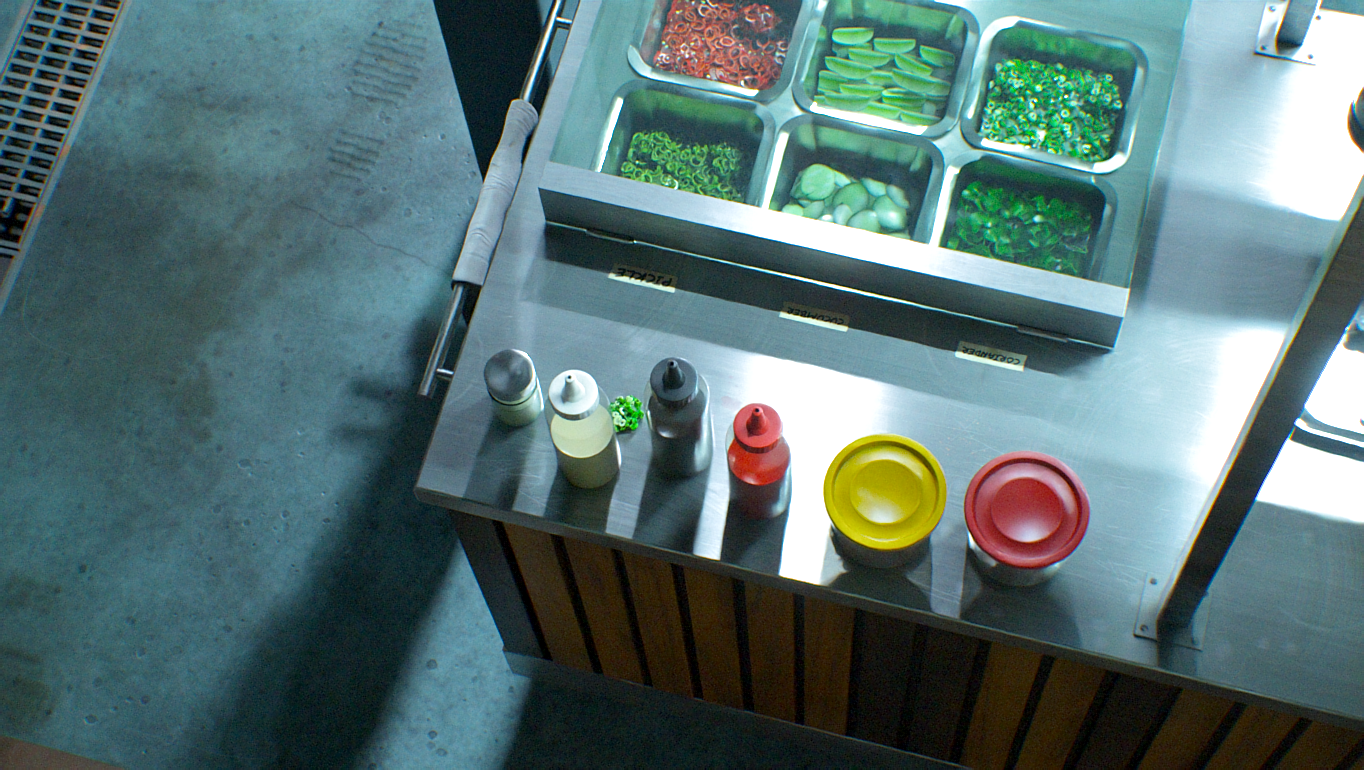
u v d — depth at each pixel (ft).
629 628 8.520
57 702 10.273
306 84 11.449
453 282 8.117
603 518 7.351
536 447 7.458
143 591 10.456
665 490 7.378
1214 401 7.402
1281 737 7.571
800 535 7.296
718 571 7.357
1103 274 7.595
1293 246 7.600
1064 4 8.002
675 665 8.824
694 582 7.754
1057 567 7.193
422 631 10.316
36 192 11.624
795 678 8.601
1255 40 7.908
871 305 7.594
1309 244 7.600
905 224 7.899
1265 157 7.732
